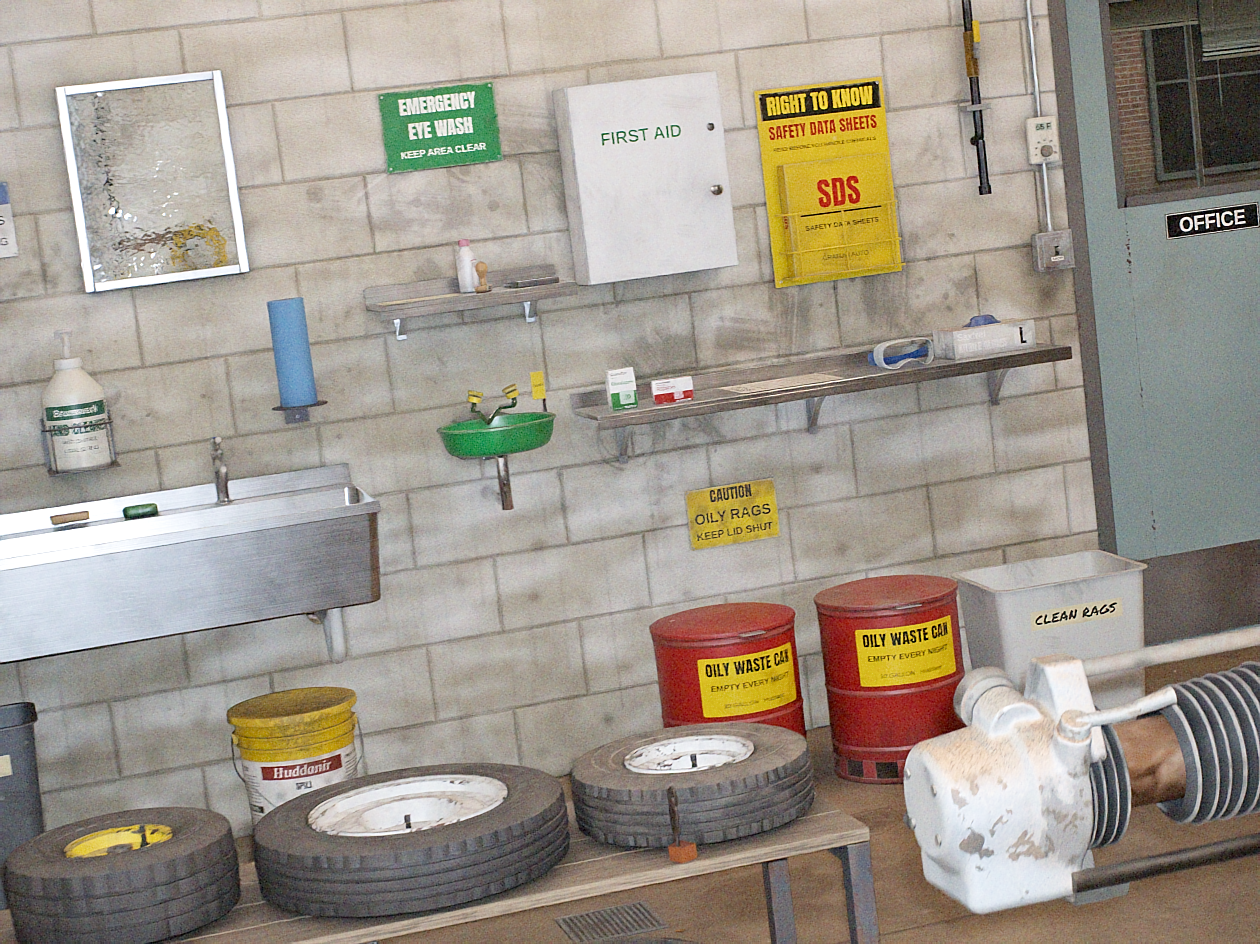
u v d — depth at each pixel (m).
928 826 1.987
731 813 3.857
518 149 6.052
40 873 3.685
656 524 6.245
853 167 6.220
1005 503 6.509
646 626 6.266
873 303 6.351
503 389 5.860
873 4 6.271
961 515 6.477
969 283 6.419
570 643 6.214
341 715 5.714
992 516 6.502
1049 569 6.221
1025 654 5.898
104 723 5.909
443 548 6.099
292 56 5.877
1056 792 1.948
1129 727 2.025
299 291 5.940
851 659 5.784
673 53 6.137
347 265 5.964
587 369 6.157
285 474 5.957
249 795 5.744
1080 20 6.598
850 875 3.879
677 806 3.849
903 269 6.364
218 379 5.904
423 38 5.960
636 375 6.194
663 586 6.269
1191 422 6.808
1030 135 6.395
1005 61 6.386
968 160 6.385
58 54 5.729
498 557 6.142
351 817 3.954
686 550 6.276
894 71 6.304
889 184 6.251
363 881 3.681
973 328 6.241
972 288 6.423
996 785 1.948
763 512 6.317
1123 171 6.673
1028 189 6.439
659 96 5.981
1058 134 6.448
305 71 5.889
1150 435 6.777
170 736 5.956
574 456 6.168
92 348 5.815
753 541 6.324
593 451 6.181
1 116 5.706
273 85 5.872
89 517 5.784
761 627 5.633
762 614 5.724
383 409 6.022
